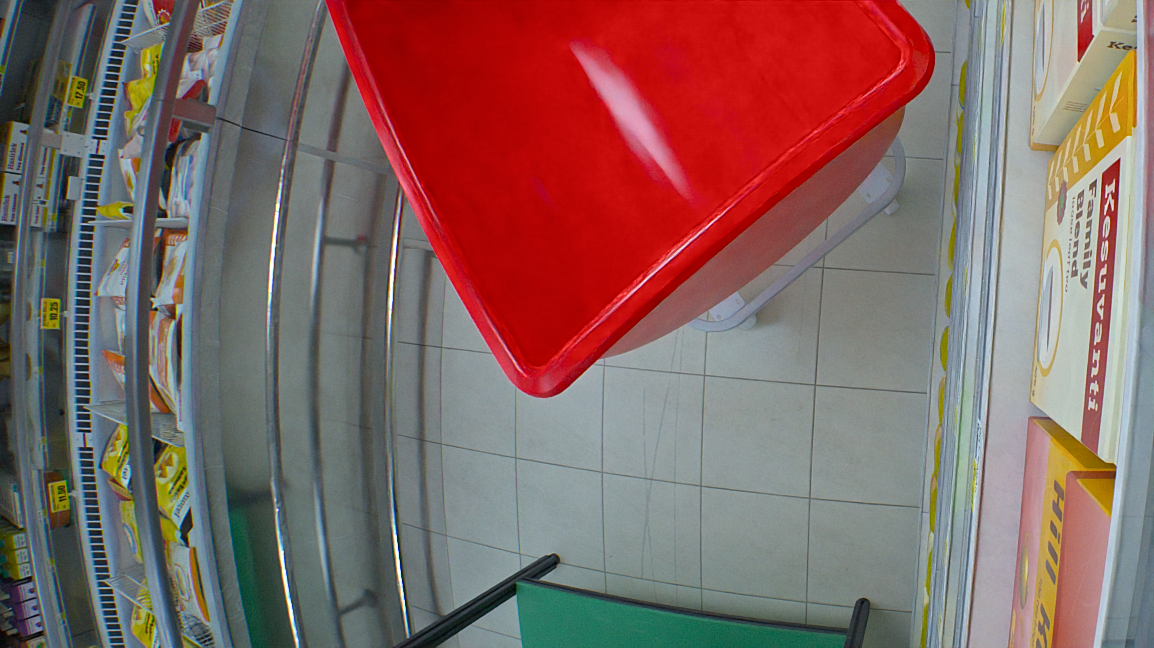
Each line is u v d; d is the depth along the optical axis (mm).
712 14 1111
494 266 758
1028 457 375
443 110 856
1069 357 284
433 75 883
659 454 1585
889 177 1457
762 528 1585
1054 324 326
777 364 1585
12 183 929
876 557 1585
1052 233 352
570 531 1585
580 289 942
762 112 1136
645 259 1079
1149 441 96
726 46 1122
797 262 1585
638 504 1585
